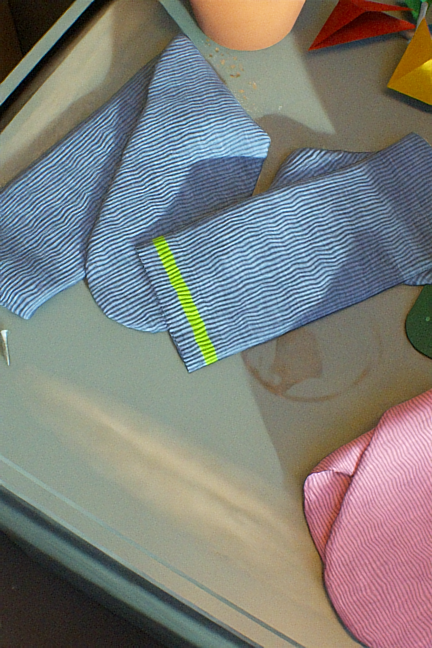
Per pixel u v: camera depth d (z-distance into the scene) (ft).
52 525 1.625
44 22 3.040
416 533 1.440
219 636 1.639
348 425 1.548
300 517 1.489
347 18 1.789
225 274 1.619
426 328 1.605
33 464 1.520
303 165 1.711
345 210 1.675
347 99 1.802
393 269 1.637
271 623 1.424
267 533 1.479
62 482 1.509
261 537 1.476
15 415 1.552
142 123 1.740
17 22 3.136
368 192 1.697
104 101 1.797
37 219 1.682
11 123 1.778
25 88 1.810
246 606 1.434
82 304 1.630
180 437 1.539
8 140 1.762
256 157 1.716
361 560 1.424
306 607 1.433
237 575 1.453
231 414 1.555
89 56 1.841
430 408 1.464
